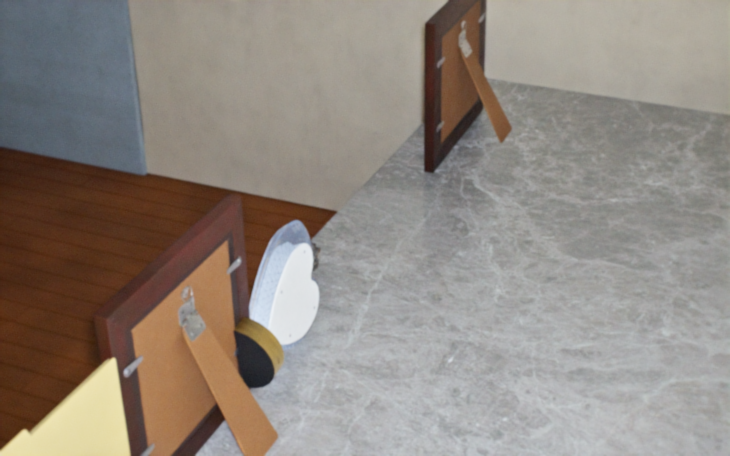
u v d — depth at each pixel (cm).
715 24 269.1
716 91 276.4
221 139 344.4
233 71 331.2
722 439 139.4
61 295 300.8
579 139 214.0
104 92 351.9
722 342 157.0
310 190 339.6
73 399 111.0
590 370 151.8
